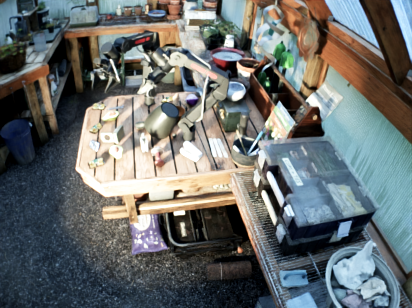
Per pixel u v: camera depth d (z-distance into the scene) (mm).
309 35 1474
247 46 2694
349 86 1448
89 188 2229
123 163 1383
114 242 1908
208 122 1726
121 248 1891
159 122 1458
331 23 1423
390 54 943
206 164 1462
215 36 2592
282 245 1130
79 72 3083
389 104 1115
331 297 899
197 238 1860
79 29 2731
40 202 2024
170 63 1288
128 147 1472
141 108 1745
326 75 1627
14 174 2169
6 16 2217
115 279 1710
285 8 1831
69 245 1813
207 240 1809
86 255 1793
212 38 2560
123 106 1724
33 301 1452
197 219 1996
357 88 1291
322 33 1490
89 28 2764
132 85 3472
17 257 1639
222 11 3441
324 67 1602
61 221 1937
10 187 2056
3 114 2270
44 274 1605
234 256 1991
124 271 1763
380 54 1171
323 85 1632
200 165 1451
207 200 1609
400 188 1178
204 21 3010
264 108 1804
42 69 2129
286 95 1876
